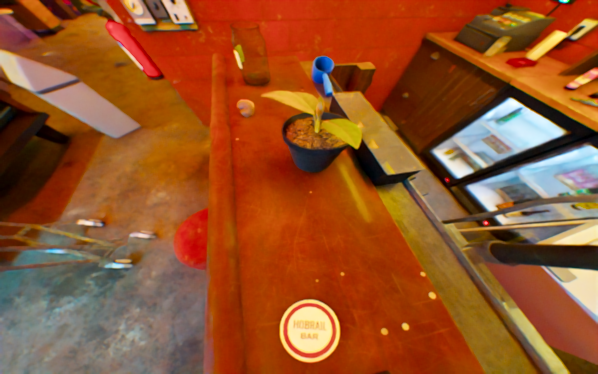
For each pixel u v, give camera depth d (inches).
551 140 34.51
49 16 131.24
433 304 9.87
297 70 25.46
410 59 62.36
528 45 44.96
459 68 48.36
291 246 11.46
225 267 9.98
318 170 14.56
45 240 49.23
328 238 11.82
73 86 54.51
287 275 10.50
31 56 112.83
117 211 54.63
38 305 41.00
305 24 47.07
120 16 39.78
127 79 99.64
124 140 72.18
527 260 10.15
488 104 45.22
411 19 50.10
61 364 35.70
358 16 47.29
